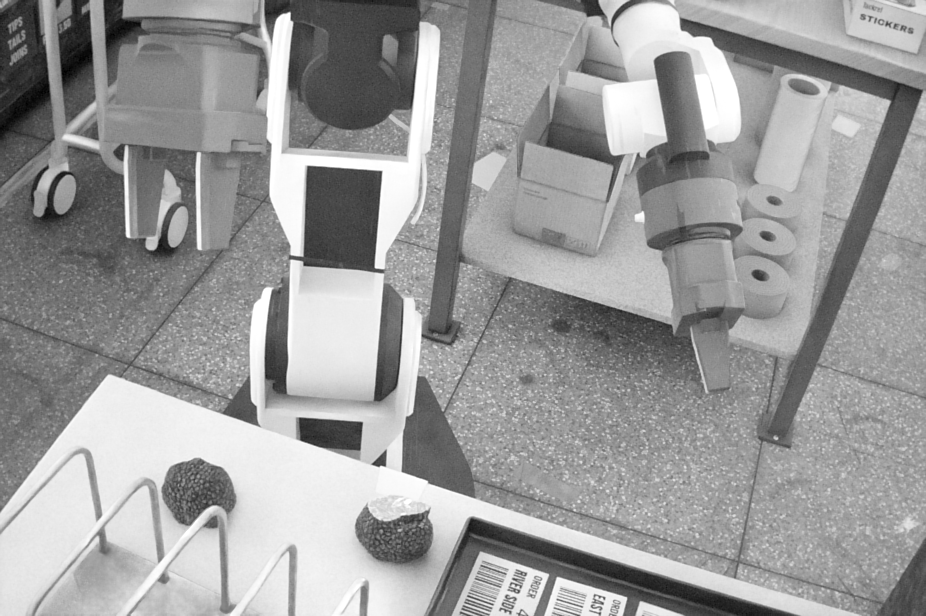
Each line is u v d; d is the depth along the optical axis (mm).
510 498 2048
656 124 1009
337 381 1341
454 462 1869
